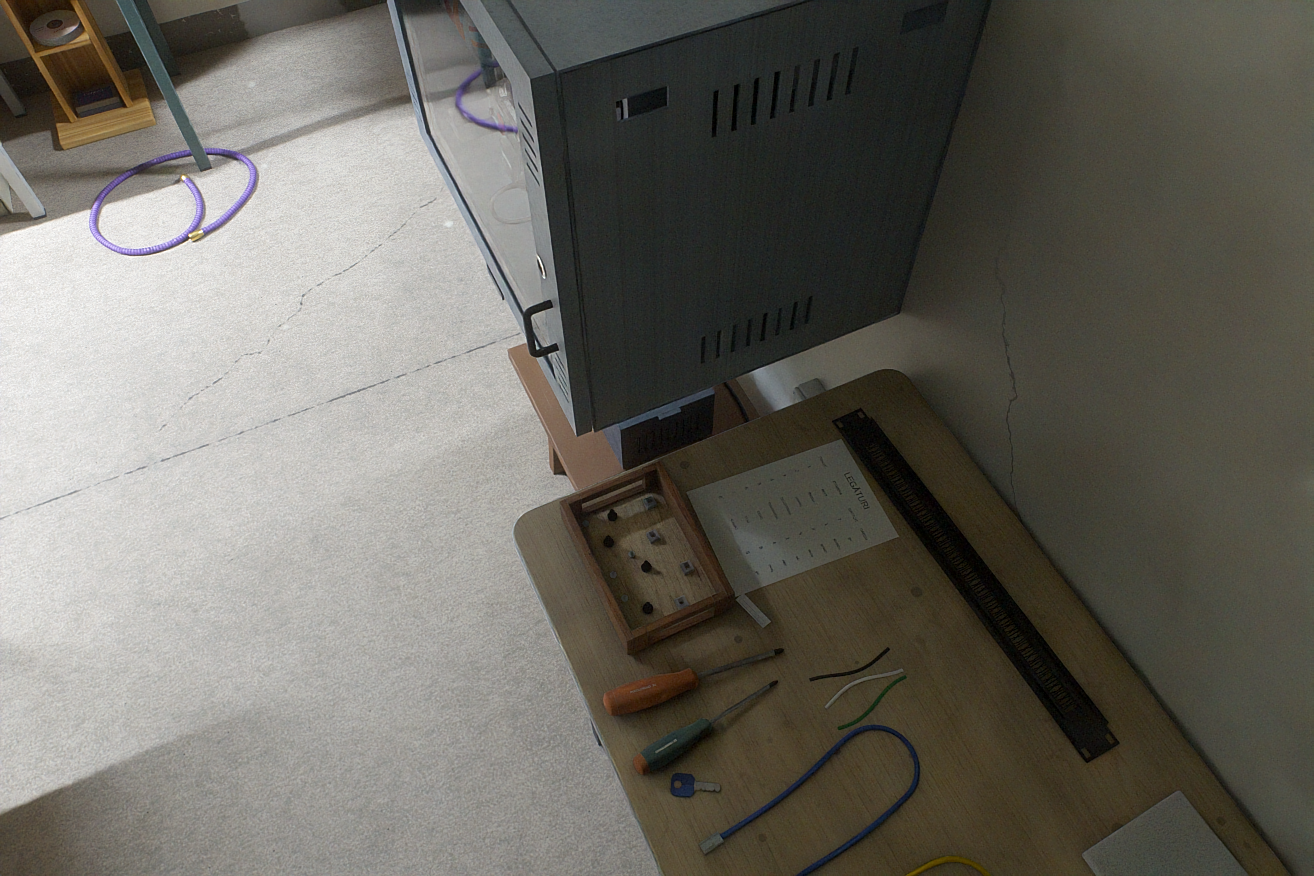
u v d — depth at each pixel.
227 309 2.351
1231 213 0.774
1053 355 1.037
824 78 0.911
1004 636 1.107
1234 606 0.928
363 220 2.513
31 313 2.344
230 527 2.030
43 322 2.329
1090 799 1.016
